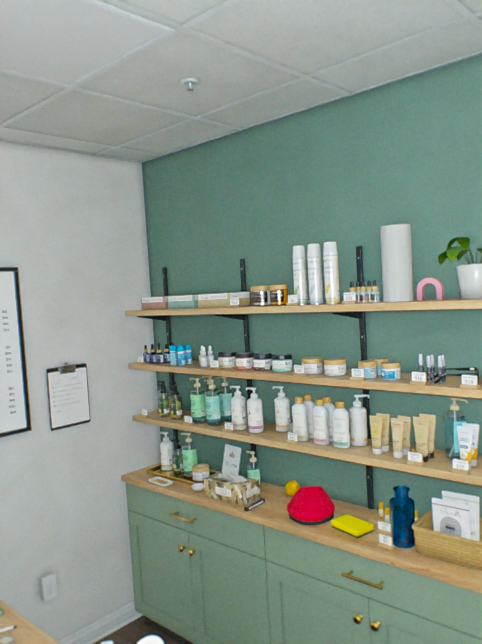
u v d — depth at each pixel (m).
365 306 2.093
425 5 1.622
